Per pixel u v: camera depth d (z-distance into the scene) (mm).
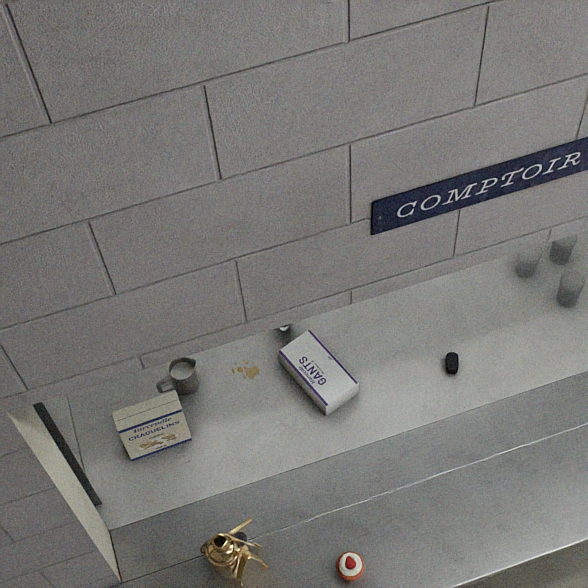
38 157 1309
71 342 1676
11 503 2079
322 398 2848
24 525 2183
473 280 3105
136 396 2948
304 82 1357
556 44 1463
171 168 1409
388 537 2687
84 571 2507
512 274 3109
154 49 1226
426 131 1528
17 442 1885
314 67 1340
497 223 1810
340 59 1344
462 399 2892
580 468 2764
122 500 2779
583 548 3579
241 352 3009
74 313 1613
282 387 2940
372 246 1737
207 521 2735
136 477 2813
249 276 1689
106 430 2894
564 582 3519
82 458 2851
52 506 2153
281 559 2669
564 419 2844
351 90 1400
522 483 2749
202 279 1652
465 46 1403
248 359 2995
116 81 1247
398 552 2664
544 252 3147
